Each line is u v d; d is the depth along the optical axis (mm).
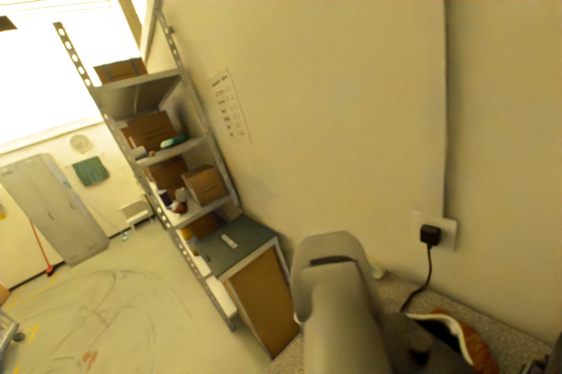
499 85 267
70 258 3242
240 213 1387
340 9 381
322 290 188
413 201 448
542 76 232
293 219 929
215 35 740
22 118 2956
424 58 304
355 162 524
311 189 722
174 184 1575
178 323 1708
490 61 263
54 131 3204
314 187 704
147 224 4031
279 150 765
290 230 1006
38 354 1790
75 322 2063
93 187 3632
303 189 760
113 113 1565
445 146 340
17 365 1728
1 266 3052
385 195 498
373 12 343
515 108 264
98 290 2478
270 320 1166
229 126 997
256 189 1099
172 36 1041
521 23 225
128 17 1596
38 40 1838
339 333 150
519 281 348
